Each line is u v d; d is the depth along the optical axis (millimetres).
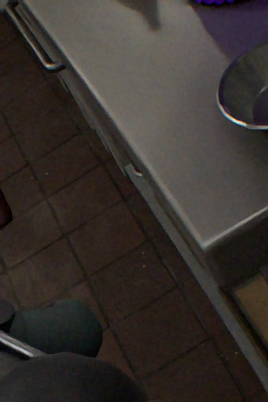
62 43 650
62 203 2001
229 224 454
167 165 506
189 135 512
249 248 461
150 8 620
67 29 659
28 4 719
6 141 2268
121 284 1754
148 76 569
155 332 1636
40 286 1871
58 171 2080
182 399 1515
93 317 184
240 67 499
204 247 456
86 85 602
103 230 1877
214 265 464
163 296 1682
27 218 2032
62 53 645
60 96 2276
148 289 1709
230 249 458
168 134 523
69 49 639
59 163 2097
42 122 2240
